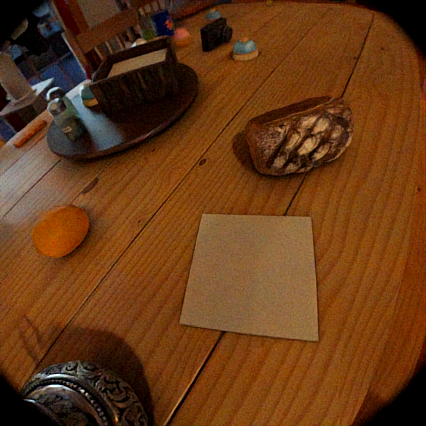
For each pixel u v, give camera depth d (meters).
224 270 0.297
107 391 0.183
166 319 0.279
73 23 1.810
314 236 0.302
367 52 0.559
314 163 0.354
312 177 0.357
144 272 0.322
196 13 1.095
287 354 0.233
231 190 0.375
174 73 0.504
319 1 1.103
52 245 0.319
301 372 0.220
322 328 0.239
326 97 0.350
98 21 1.986
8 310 0.327
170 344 0.261
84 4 1.800
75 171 0.494
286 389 0.214
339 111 0.315
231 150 0.429
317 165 0.361
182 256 0.324
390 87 0.453
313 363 0.222
